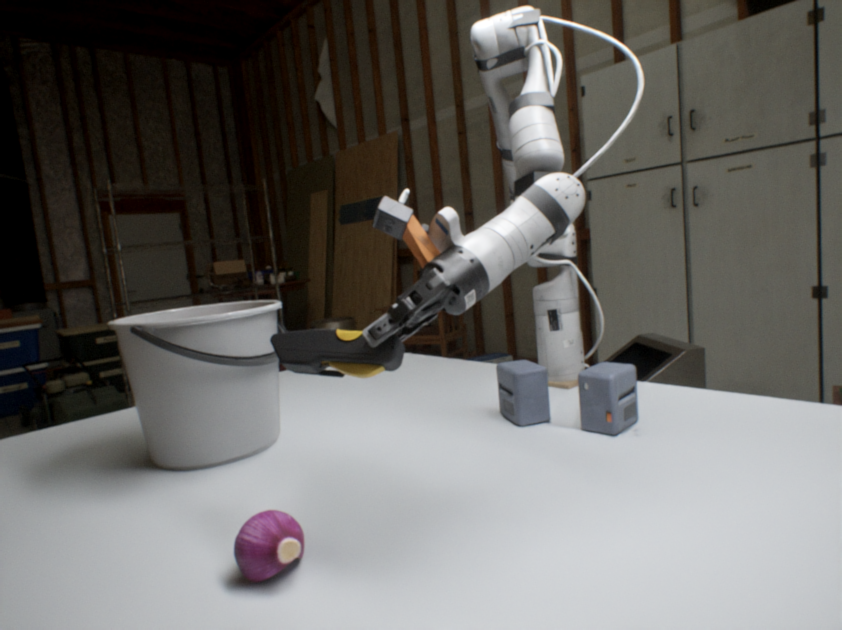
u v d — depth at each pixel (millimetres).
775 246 2762
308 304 7196
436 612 473
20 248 6500
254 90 8358
